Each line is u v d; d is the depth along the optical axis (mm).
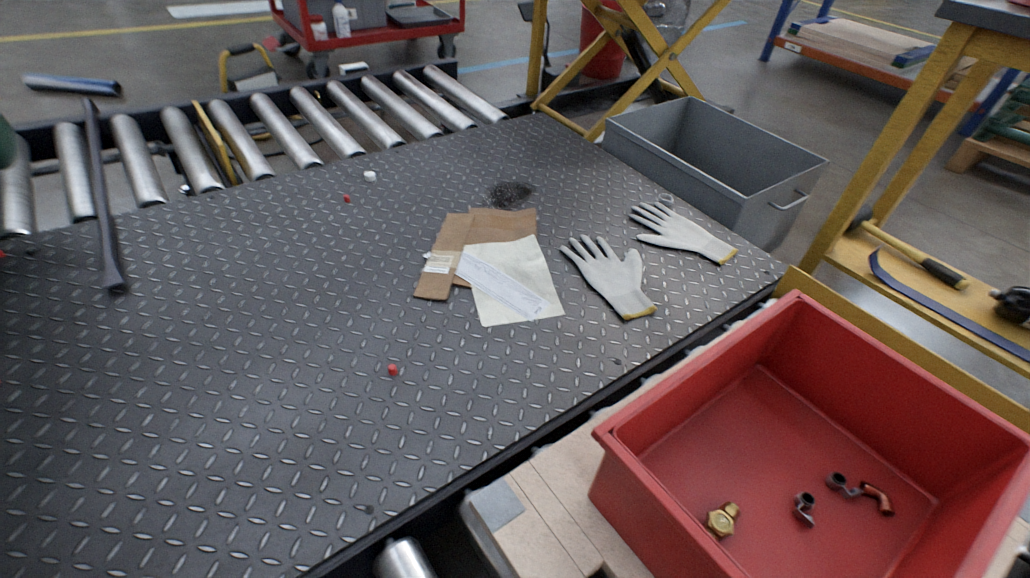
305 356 768
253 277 885
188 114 1381
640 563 563
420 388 742
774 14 3724
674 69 1929
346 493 620
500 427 705
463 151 1277
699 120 1545
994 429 564
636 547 556
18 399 680
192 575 543
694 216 1140
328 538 580
